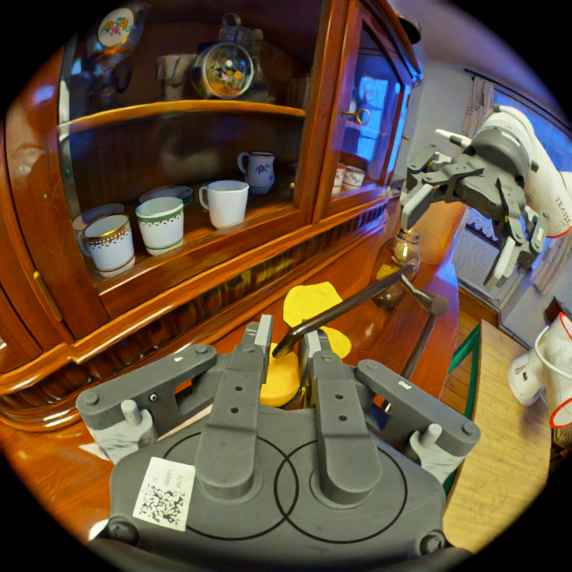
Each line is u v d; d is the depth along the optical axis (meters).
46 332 0.139
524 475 0.165
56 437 0.146
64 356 0.157
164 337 0.255
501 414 0.304
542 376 0.273
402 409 0.068
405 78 0.376
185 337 0.290
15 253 0.092
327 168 0.338
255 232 0.303
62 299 0.138
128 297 0.199
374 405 0.091
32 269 0.105
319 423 0.055
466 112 1.225
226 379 0.066
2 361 0.094
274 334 0.345
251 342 0.109
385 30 0.223
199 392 0.086
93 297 0.166
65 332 0.150
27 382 0.117
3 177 0.054
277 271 0.383
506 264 0.102
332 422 0.053
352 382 0.070
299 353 0.127
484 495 0.174
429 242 0.545
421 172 0.161
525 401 0.304
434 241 0.538
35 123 0.057
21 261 0.093
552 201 0.139
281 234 0.350
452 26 0.486
